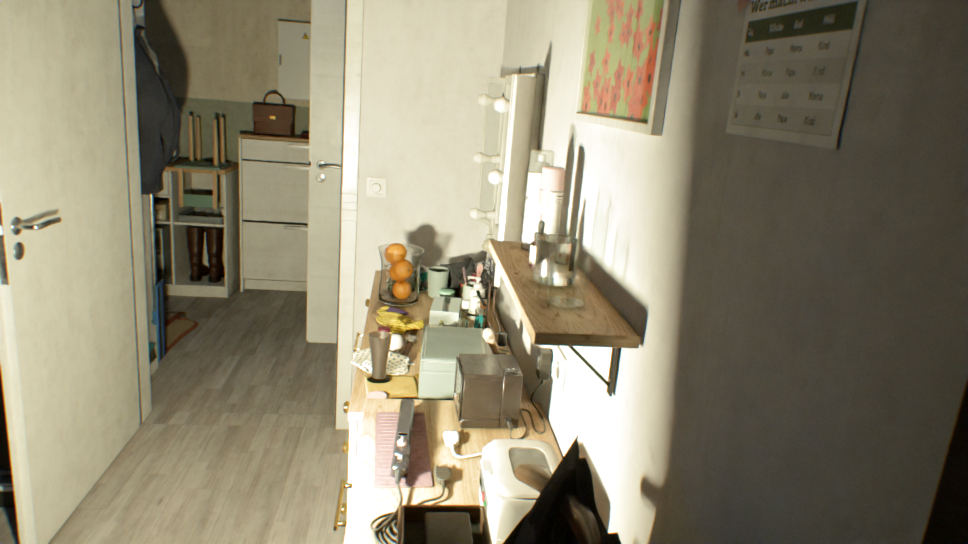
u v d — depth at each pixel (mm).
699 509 800
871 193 532
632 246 1080
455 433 1469
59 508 2269
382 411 1569
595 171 1314
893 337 500
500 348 1975
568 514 823
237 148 4838
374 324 2263
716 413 770
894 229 505
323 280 3941
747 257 718
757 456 679
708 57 837
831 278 576
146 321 2985
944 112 463
